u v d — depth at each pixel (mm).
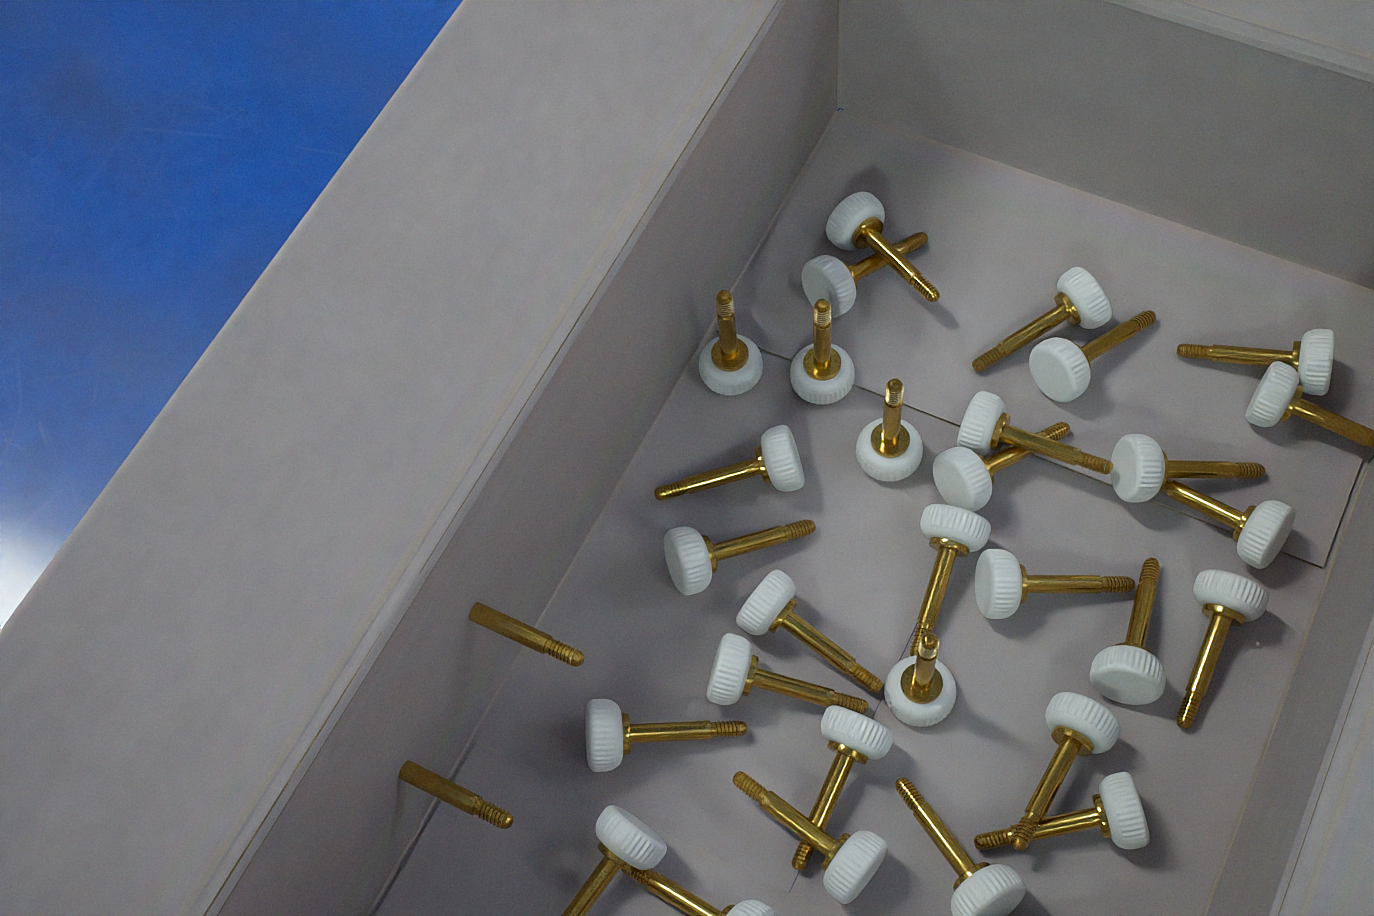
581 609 546
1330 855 383
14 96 675
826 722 500
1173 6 512
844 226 586
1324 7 494
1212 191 575
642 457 571
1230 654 522
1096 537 544
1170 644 525
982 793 507
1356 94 506
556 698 532
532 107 481
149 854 397
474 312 460
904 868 497
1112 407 565
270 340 434
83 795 393
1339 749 398
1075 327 581
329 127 655
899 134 628
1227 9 506
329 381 439
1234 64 519
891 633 534
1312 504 542
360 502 436
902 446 549
